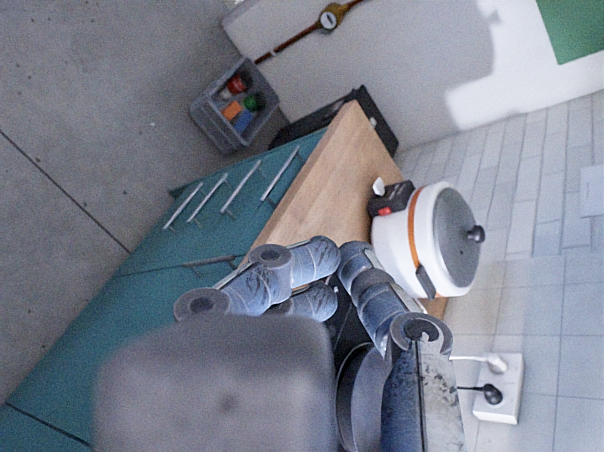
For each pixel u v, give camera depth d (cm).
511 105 173.2
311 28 179.2
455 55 168.5
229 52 203.6
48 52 143.6
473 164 168.2
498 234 134.1
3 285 124.6
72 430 77.9
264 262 15.5
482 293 120.4
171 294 96.1
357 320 84.3
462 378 105.5
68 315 136.1
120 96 160.3
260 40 199.7
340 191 96.4
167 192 168.6
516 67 162.2
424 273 89.1
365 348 84.8
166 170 169.7
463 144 182.7
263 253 15.9
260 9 188.6
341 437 75.9
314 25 177.8
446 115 188.2
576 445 81.5
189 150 179.0
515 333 105.9
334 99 206.1
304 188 87.8
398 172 116.6
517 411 91.0
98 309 117.3
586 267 107.4
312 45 190.7
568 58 140.0
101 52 157.4
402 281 95.4
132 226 156.1
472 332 113.2
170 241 123.4
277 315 5.2
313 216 88.5
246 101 199.4
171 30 181.4
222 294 13.8
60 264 136.7
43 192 136.3
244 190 118.2
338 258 16.8
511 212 137.6
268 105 206.3
